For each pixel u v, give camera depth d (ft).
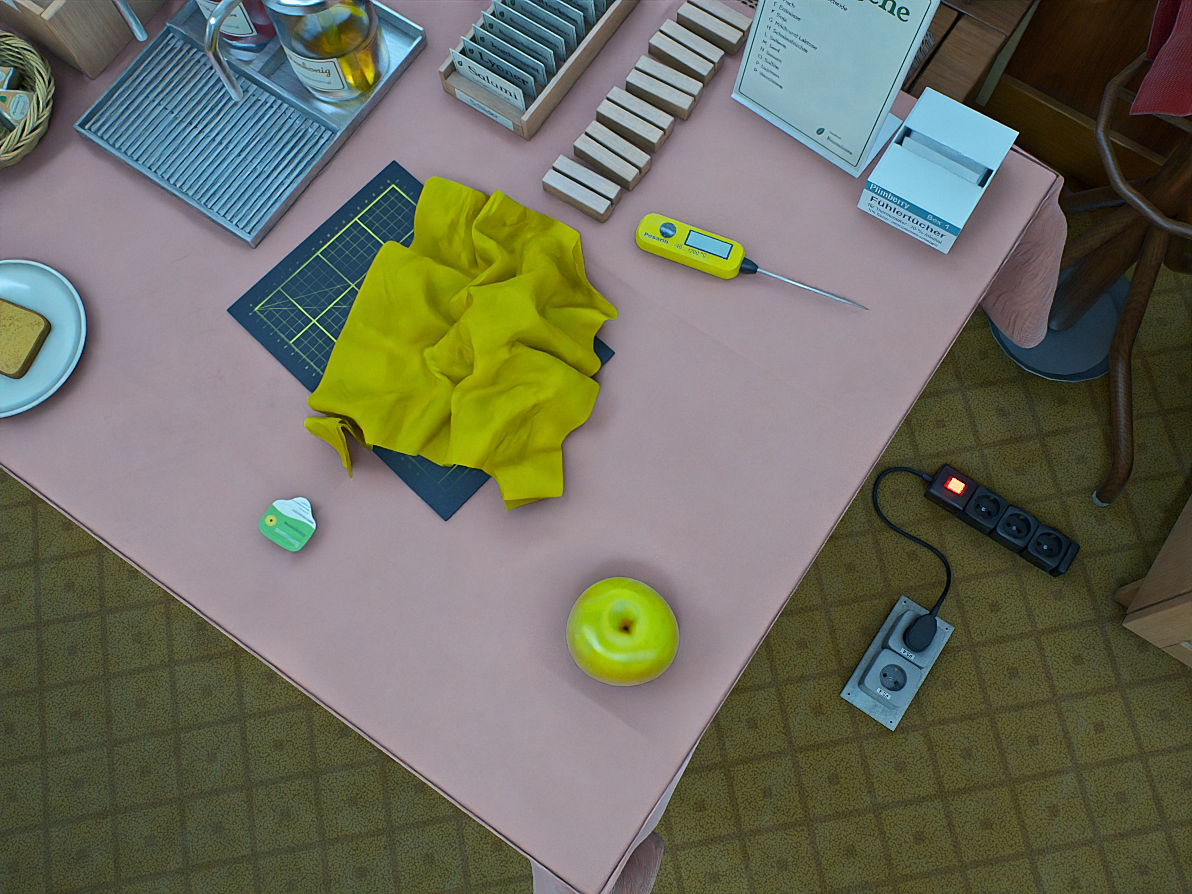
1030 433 5.878
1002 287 4.218
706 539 3.257
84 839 5.414
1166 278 6.113
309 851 5.370
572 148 3.648
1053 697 5.483
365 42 3.512
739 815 5.364
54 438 3.404
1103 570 5.658
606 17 3.651
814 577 5.688
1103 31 5.412
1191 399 5.908
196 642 5.678
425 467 3.335
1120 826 5.302
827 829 5.335
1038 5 5.514
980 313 5.482
